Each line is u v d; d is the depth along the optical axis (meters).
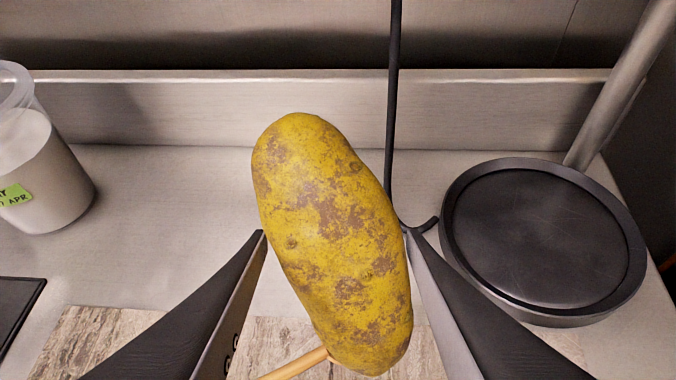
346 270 0.130
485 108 0.426
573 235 0.375
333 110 0.445
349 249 0.131
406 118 0.445
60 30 0.462
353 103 0.435
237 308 0.110
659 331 0.331
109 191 0.465
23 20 0.456
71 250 0.415
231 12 0.429
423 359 0.325
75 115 0.482
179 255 0.404
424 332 0.339
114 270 0.397
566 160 0.443
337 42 0.447
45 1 0.436
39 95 0.461
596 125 0.392
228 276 0.116
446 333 0.100
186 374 0.079
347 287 0.131
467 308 0.100
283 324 0.350
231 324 0.103
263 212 0.137
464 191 0.418
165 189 0.462
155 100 0.454
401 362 0.325
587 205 0.396
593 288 0.341
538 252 0.366
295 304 0.364
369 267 0.132
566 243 0.370
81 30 0.460
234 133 0.484
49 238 0.427
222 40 0.456
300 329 0.347
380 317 0.135
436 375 0.317
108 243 0.418
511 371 0.078
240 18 0.434
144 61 0.486
